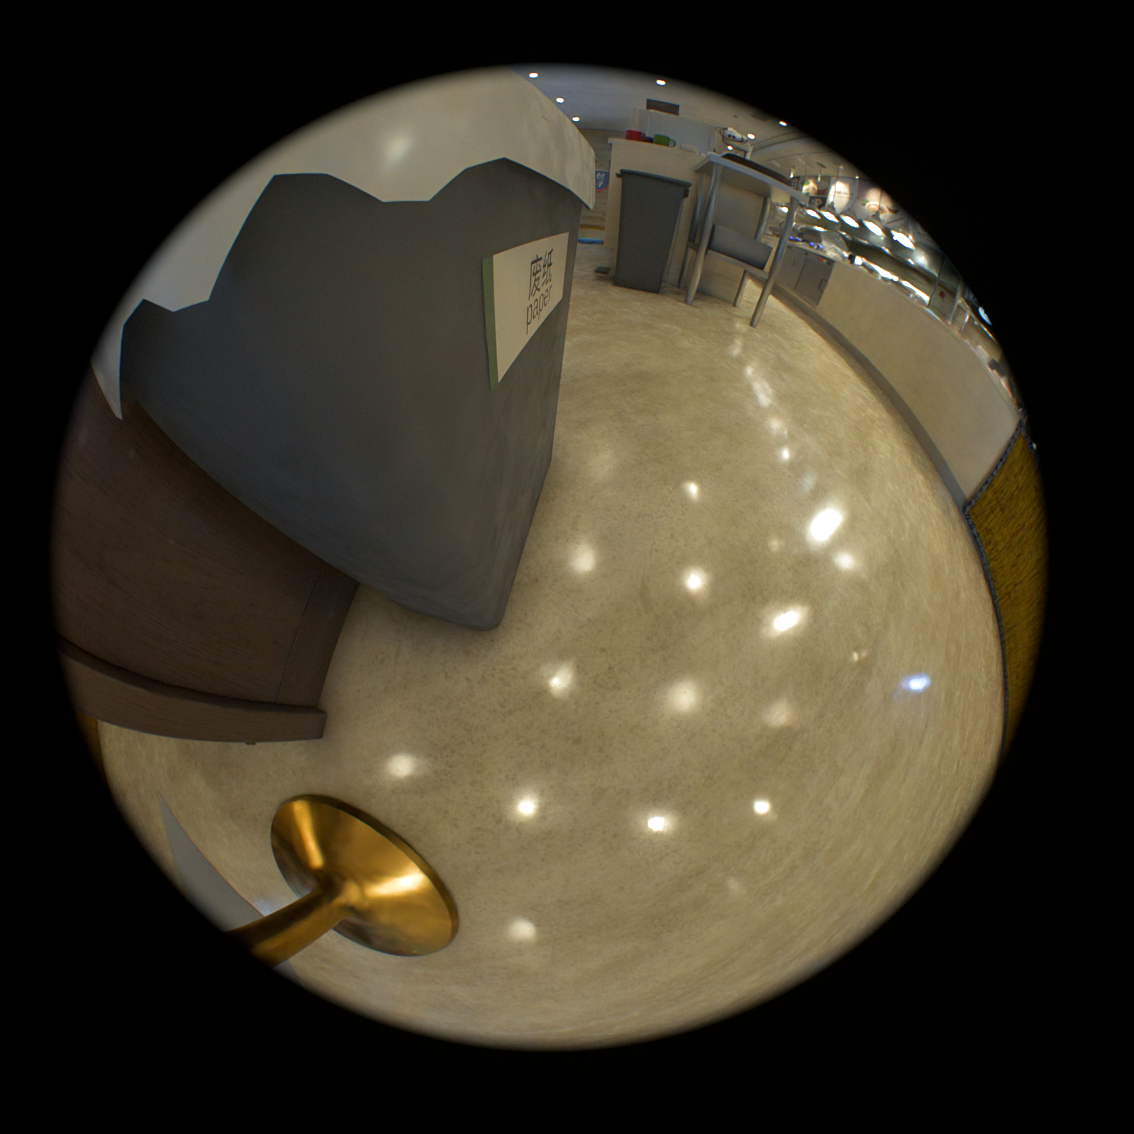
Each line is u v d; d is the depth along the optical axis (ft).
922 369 1.746
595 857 0.743
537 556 1.280
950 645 0.931
